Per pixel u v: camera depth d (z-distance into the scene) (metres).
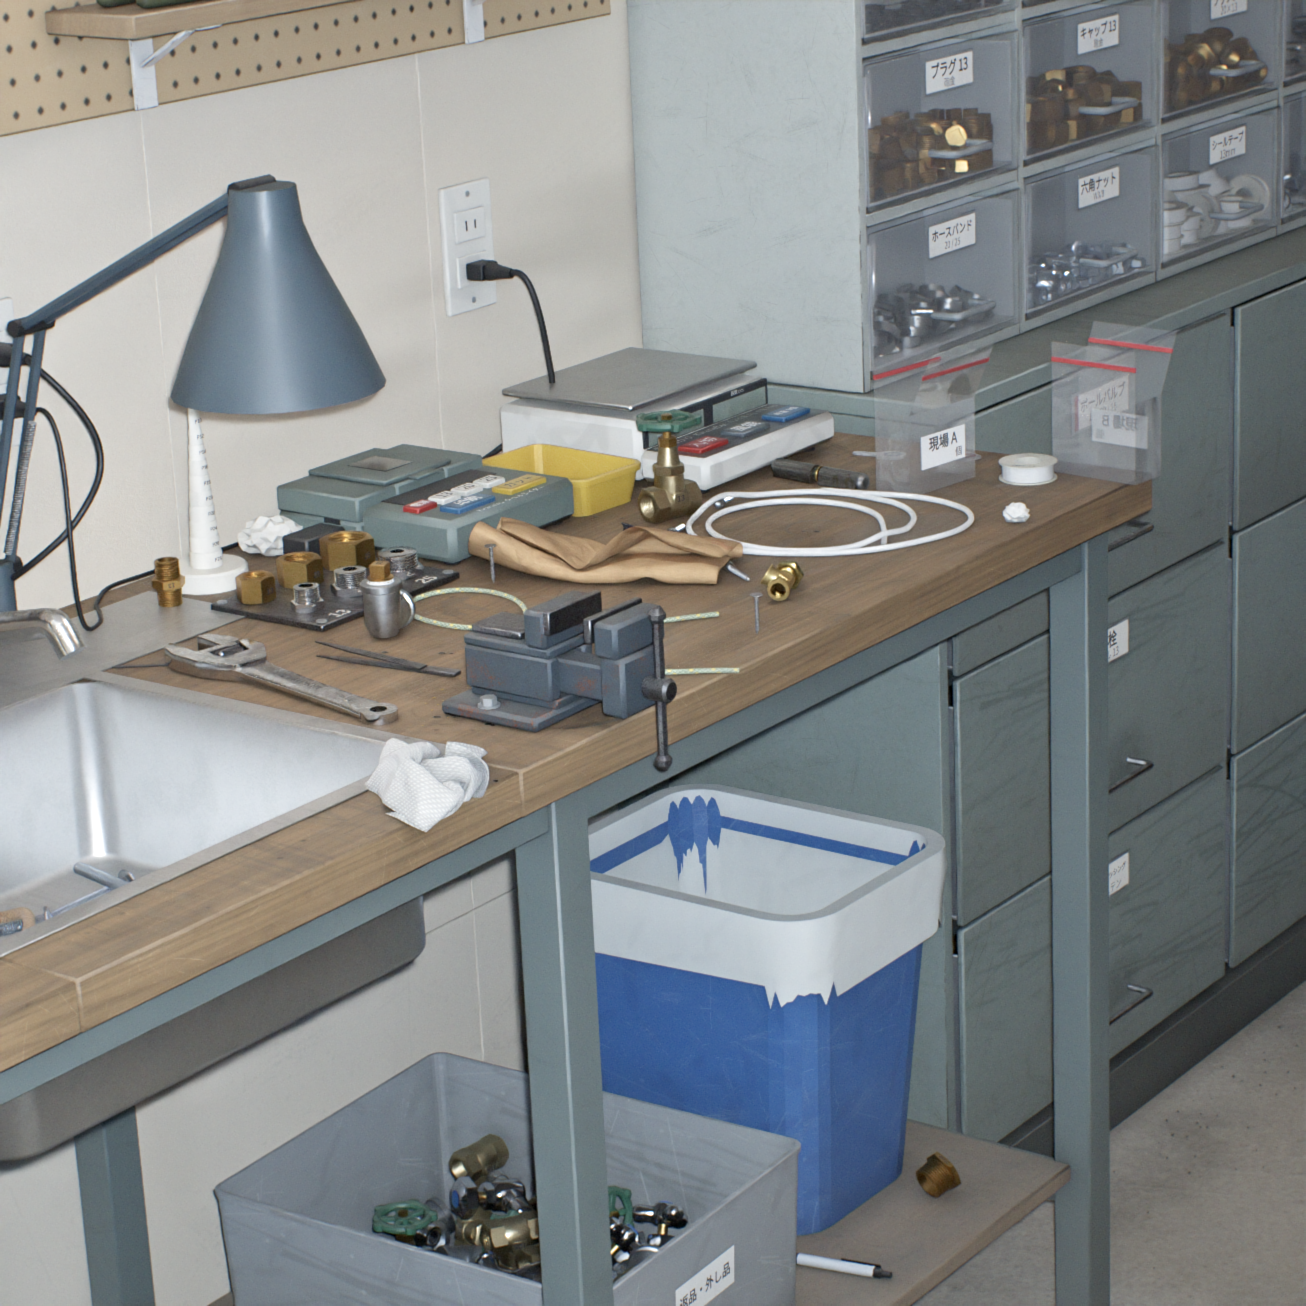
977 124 3.264
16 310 2.634
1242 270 3.650
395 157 2.973
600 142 3.211
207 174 2.784
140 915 2.045
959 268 3.392
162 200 2.746
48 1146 2.068
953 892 3.283
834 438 3.127
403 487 2.849
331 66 2.852
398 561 2.706
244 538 2.820
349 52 2.867
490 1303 2.666
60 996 1.942
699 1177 2.923
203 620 2.641
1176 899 3.661
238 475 2.869
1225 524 3.621
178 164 2.755
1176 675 3.580
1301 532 3.781
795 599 2.629
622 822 3.144
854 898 2.924
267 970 2.140
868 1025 3.012
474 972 3.246
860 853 3.118
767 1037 2.949
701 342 3.262
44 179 2.637
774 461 2.997
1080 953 3.064
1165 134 3.794
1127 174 3.576
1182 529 3.540
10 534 2.593
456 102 3.029
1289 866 3.891
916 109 3.359
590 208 3.214
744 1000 2.950
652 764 2.455
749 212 3.184
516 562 2.700
